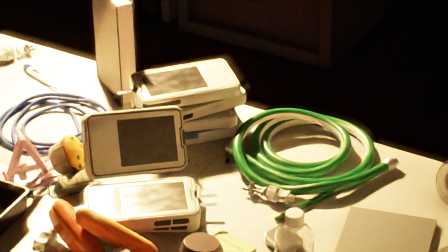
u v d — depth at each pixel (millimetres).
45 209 2269
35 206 2277
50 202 2286
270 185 2279
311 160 2387
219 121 2414
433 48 4088
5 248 2178
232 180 2336
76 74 2660
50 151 2328
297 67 4192
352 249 2147
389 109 3971
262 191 2279
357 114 3949
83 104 2561
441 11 4505
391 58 4234
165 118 2341
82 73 2663
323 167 2329
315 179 2305
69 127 2491
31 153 2302
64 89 2611
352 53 4264
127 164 2303
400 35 4364
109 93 2596
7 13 4530
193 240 2034
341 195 2294
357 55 4253
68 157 2306
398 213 2247
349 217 2221
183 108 2394
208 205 2238
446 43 4065
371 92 4056
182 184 2237
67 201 2288
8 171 2335
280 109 2442
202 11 4344
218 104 2414
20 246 2182
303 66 4197
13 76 2656
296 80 4123
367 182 2327
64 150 2307
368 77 4133
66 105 2534
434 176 2340
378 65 4197
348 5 4158
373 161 2382
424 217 2237
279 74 4156
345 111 3964
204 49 4298
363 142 2415
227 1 4272
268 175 2330
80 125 2496
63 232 2151
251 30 4277
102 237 2115
